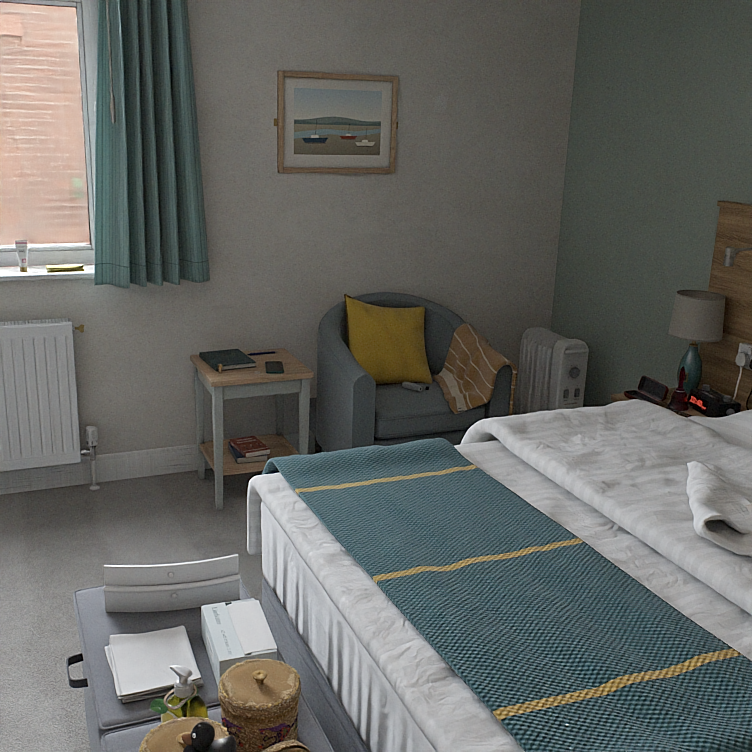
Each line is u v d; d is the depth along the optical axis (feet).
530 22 13.554
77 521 11.680
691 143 11.895
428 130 13.396
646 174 12.747
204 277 12.314
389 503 7.344
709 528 6.606
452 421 12.294
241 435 13.590
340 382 11.982
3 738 7.749
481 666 5.230
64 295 12.019
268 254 12.963
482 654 5.330
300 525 7.137
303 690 7.377
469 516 7.160
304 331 13.518
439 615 5.721
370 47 12.703
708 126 11.595
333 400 12.296
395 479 7.815
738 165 11.191
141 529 11.526
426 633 5.542
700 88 11.669
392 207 13.515
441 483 7.760
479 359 12.631
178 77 11.436
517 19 13.458
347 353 12.160
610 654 5.402
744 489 7.208
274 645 6.168
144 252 11.739
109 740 5.576
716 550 6.412
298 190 12.873
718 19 11.297
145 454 13.045
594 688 5.118
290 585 7.411
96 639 6.583
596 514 7.497
